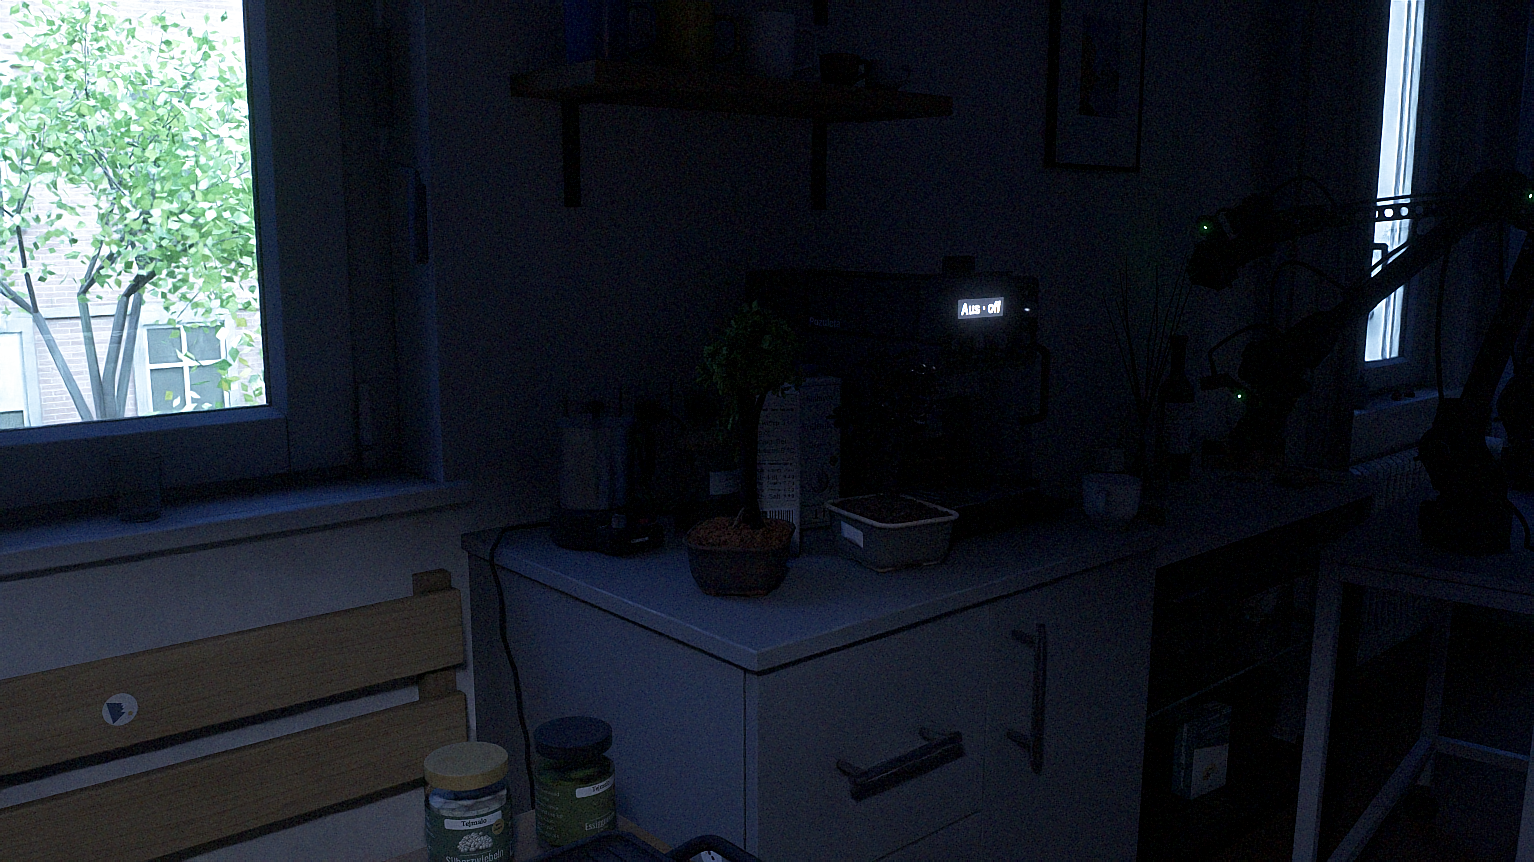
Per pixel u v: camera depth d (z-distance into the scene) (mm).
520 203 1616
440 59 1515
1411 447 3733
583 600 1422
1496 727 3201
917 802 1390
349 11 1550
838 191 1992
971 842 1470
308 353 1557
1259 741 2612
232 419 1511
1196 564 2127
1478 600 1735
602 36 1501
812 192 1955
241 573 1436
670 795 1332
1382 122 3538
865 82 1859
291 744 1450
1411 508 2143
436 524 1596
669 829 1342
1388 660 3709
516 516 1675
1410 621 3904
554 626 1479
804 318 1709
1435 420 1851
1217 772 2509
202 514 1410
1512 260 3781
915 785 1384
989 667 1447
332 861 1559
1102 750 1640
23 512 1379
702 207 1815
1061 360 2458
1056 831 1592
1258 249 2456
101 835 1317
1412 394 3707
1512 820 2691
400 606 1521
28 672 1296
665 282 1788
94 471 1407
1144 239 2600
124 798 1329
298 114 1508
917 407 1432
